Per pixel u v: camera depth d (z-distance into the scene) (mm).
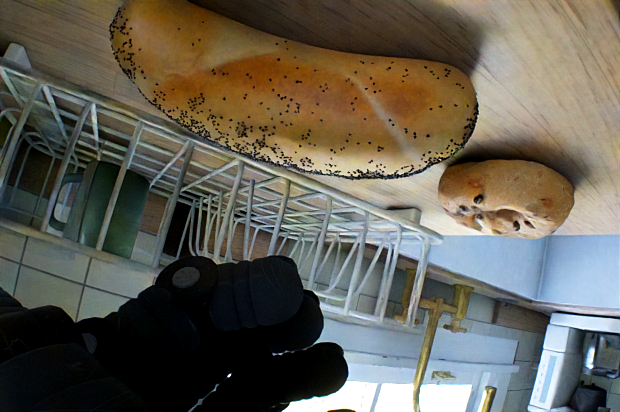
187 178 472
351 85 130
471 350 1013
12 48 183
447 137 128
